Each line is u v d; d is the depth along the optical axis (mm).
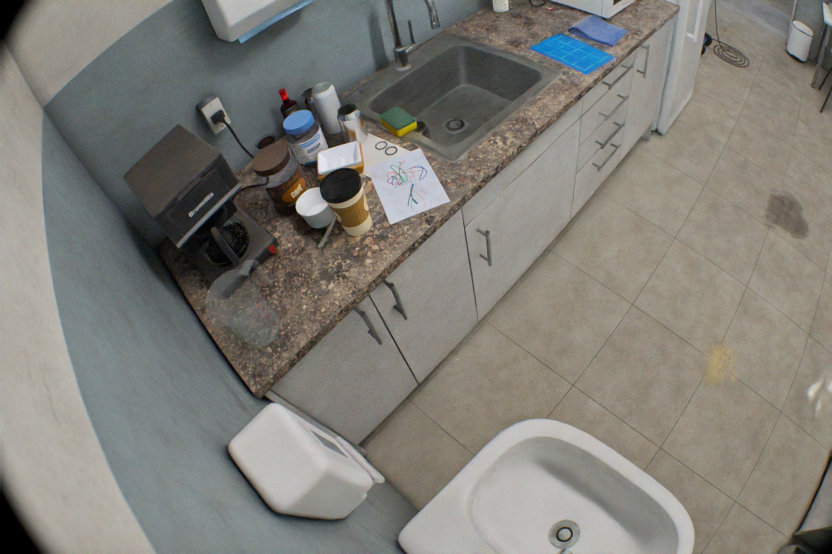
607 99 1531
